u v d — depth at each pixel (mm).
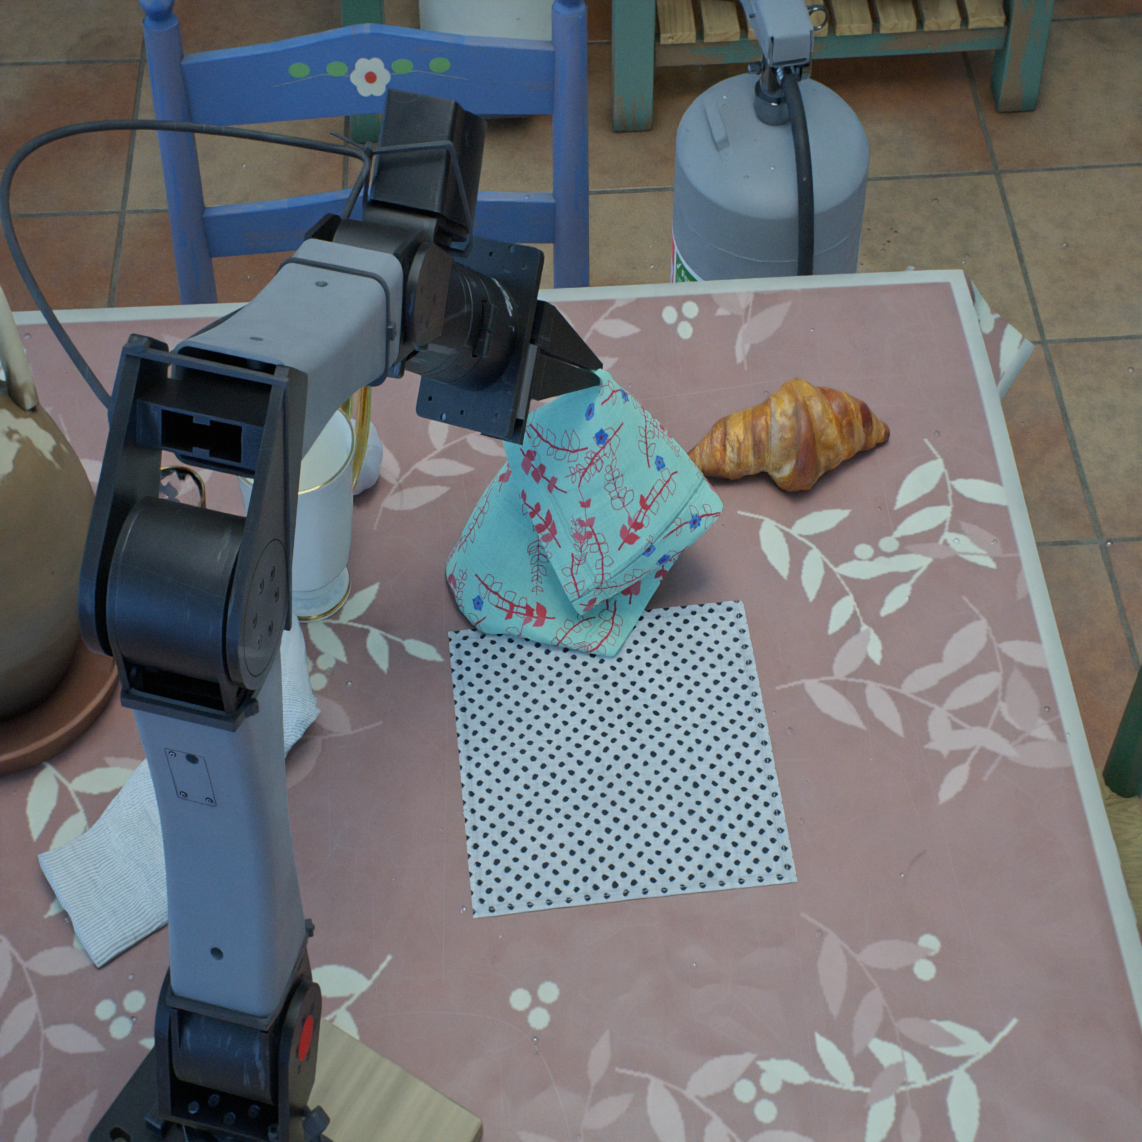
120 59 3187
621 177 3004
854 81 3143
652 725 1390
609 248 2905
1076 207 2952
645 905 1302
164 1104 1106
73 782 1365
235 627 889
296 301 1021
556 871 1317
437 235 1191
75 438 1564
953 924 1292
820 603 1458
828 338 1624
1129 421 2682
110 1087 1227
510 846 1329
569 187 1780
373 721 1395
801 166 1936
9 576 1279
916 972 1272
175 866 1017
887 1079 1227
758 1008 1256
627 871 1316
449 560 1468
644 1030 1247
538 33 3026
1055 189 2977
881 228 2927
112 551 912
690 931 1290
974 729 1384
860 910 1300
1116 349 2767
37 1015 1257
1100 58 3171
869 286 1657
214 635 891
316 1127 1098
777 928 1292
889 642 1435
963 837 1332
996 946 1281
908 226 2930
